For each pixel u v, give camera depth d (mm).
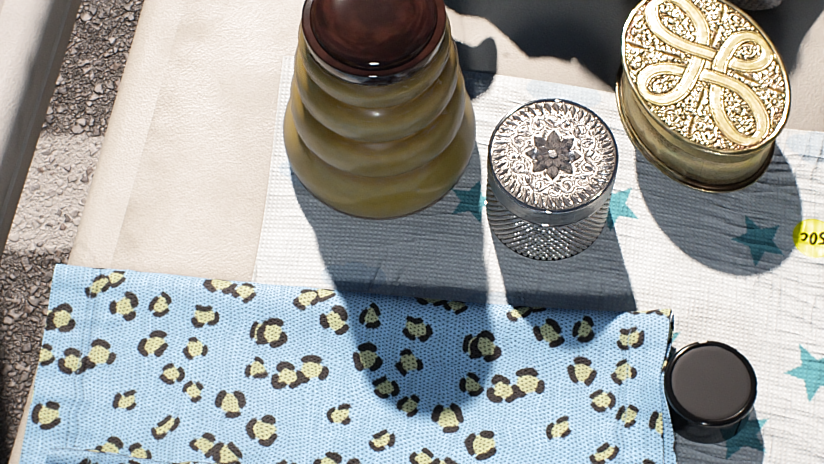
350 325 781
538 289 795
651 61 804
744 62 803
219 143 830
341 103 748
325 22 729
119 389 772
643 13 816
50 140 1531
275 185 818
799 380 776
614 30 855
